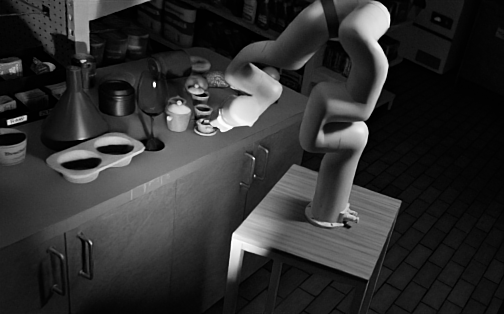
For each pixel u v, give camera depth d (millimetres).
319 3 1247
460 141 4300
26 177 1332
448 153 4062
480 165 4060
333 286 2552
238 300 2311
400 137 4038
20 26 1878
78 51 1815
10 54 1561
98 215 1347
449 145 4180
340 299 2497
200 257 1892
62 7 1770
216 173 1761
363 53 1179
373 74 1230
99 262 1452
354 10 1221
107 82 1653
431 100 4821
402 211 3242
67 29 1800
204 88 1881
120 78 1737
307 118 1303
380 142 3877
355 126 1378
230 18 3613
